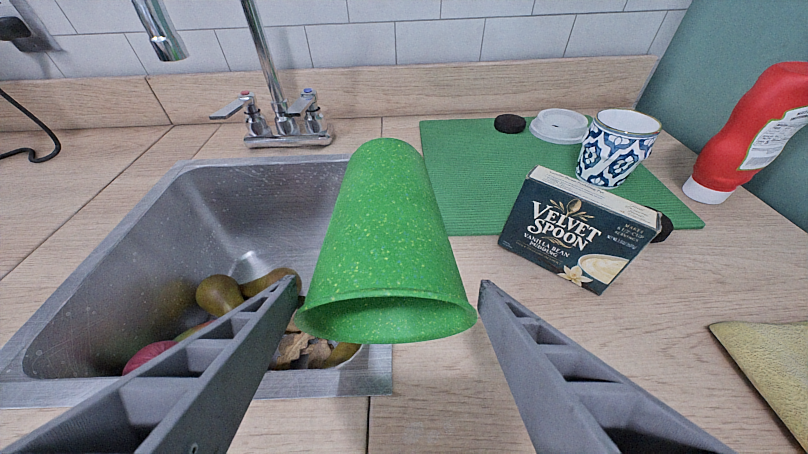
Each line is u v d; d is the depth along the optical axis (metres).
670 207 0.370
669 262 0.316
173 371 0.076
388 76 0.535
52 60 0.522
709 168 0.348
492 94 0.562
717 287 0.292
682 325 0.266
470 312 0.128
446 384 0.237
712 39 0.455
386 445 0.210
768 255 0.318
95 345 0.327
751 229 0.346
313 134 0.500
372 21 0.493
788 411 0.205
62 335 0.297
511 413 0.222
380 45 0.518
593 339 0.259
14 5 0.463
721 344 0.253
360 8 0.480
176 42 0.244
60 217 0.399
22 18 0.473
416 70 0.529
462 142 0.499
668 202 0.376
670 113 0.530
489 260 0.325
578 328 0.267
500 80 0.545
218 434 0.071
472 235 0.351
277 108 0.474
